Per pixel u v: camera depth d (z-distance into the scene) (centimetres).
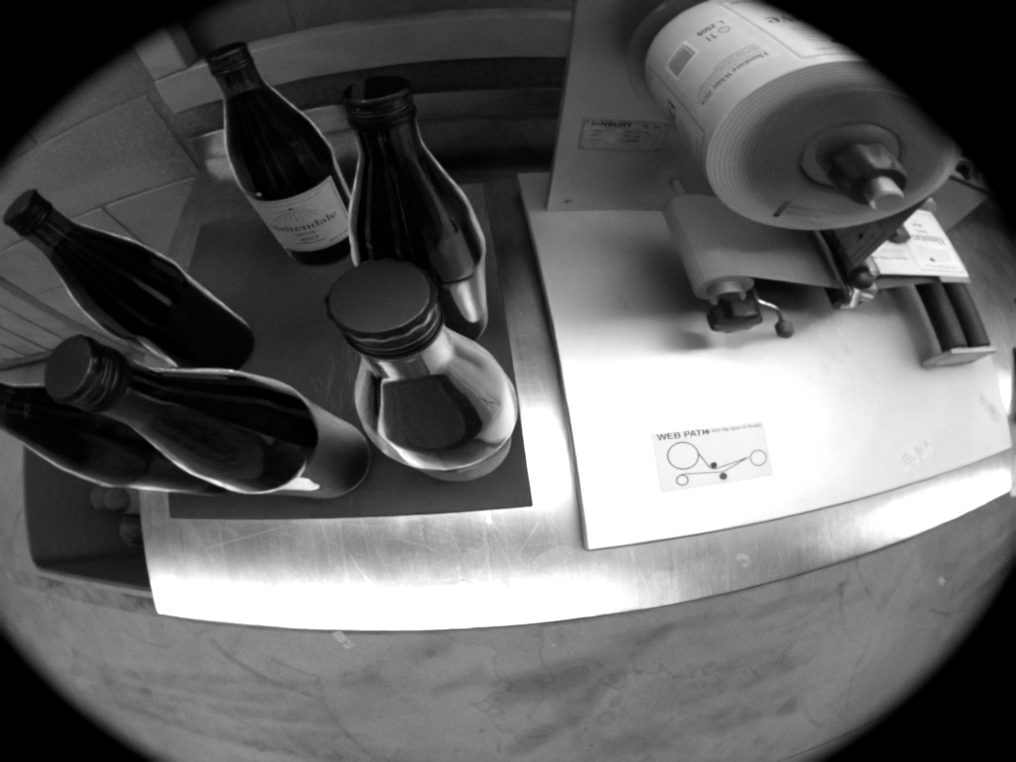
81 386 13.1
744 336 44.2
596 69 26.9
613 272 46.2
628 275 46.1
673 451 41.1
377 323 13.4
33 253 68.1
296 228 41.3
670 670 112.0
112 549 91.9
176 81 36.4
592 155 38.6
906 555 117.6
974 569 112.0
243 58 21.3
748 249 37.5
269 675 112.1
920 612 109.8
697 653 113.3
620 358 43.6
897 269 34.5
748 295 45.5
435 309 14.0
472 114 56.9
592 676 112.5
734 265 36.5
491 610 39.8
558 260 46.6
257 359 46.5
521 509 42.5
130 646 112.1
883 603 113.0
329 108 51.8
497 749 104.7
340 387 45.5
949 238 53.0
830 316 44.9
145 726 100.5
